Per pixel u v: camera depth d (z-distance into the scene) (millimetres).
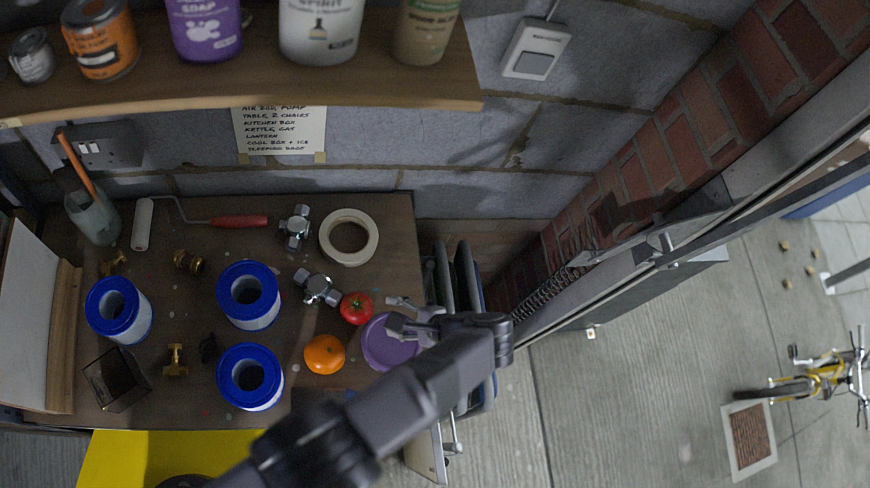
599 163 965
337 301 811
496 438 1697
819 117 497
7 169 607
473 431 1687
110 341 700
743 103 601
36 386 556
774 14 511
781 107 533
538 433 1742
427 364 421
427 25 438
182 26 375
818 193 521
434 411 375
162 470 736
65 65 389
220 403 718
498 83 697
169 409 689
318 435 307
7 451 1165
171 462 747
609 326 2008
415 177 929
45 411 571
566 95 741
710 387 2020
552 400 1810
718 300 2241
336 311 833
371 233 882
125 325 646
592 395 1859
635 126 844
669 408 1922
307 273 819
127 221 790
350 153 819
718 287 2276
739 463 1898
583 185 1051
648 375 1961
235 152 756
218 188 849
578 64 670
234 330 772
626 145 898
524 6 555
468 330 525
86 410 641
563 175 997
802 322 2378
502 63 640
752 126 591
